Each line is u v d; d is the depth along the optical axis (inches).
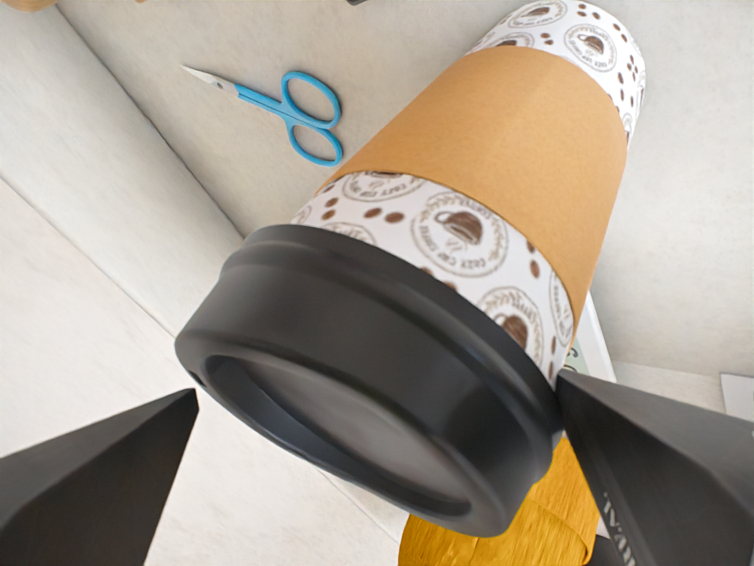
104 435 3.22
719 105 6.35
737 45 5.79
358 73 9.04
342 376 3.02
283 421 5.52
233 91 11.09
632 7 6.05
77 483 2.69
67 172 12.75
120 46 12.34
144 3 10.68
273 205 14.25
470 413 3.17
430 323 3.18
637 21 6.14
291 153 11.93
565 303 4.21
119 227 13.77
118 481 3.08
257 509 18.99
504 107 4.69
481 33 7.28
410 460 4.33
